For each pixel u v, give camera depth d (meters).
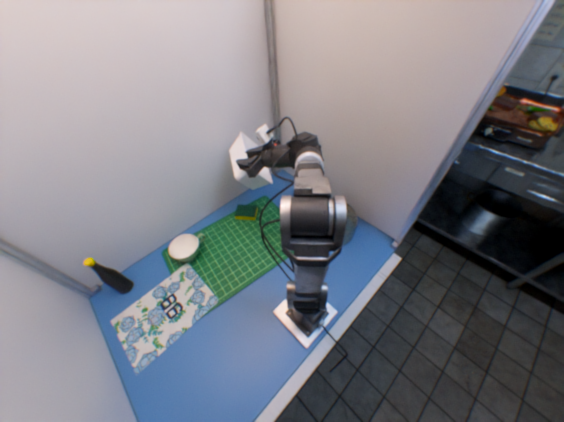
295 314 0.601
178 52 0.548
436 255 1.628
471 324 1.335
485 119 1.123
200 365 0.586
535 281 1.306
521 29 0.336
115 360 0.603
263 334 0.625
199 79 0.614
